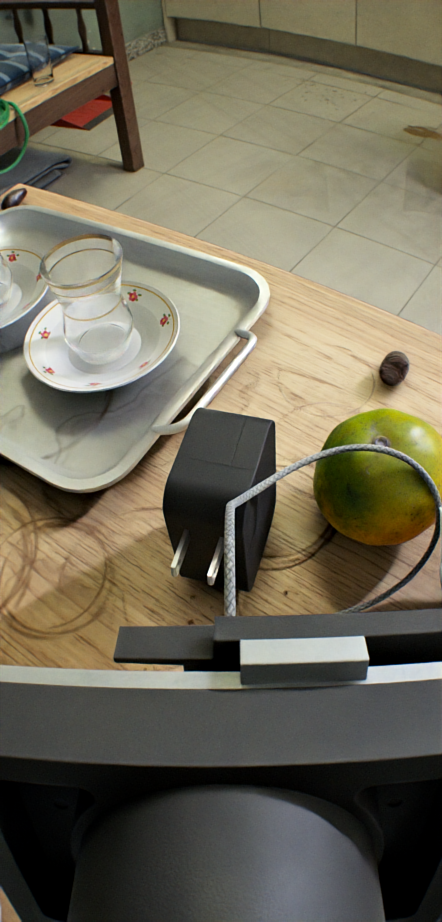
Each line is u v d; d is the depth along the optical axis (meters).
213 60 2.594
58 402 0.477
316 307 0.516
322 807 0.101
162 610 0.382
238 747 0.103
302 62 2.529
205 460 0.326
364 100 2.269
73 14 2.281
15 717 0.109
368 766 0.100
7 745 0.103
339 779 0.101
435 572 0.382
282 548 0.400
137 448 0.424
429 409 0.451
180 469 0.324
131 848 0.093
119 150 2.132
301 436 0.445
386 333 0.495
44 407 0.475
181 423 0.423
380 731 0.105
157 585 0.392
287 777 0.101
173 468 0.325
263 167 1.989
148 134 2.186
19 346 0.515
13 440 0.460
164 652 0.125
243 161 2.019
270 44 2.572
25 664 0.368
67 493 0.433
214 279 0.532
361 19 2.176
